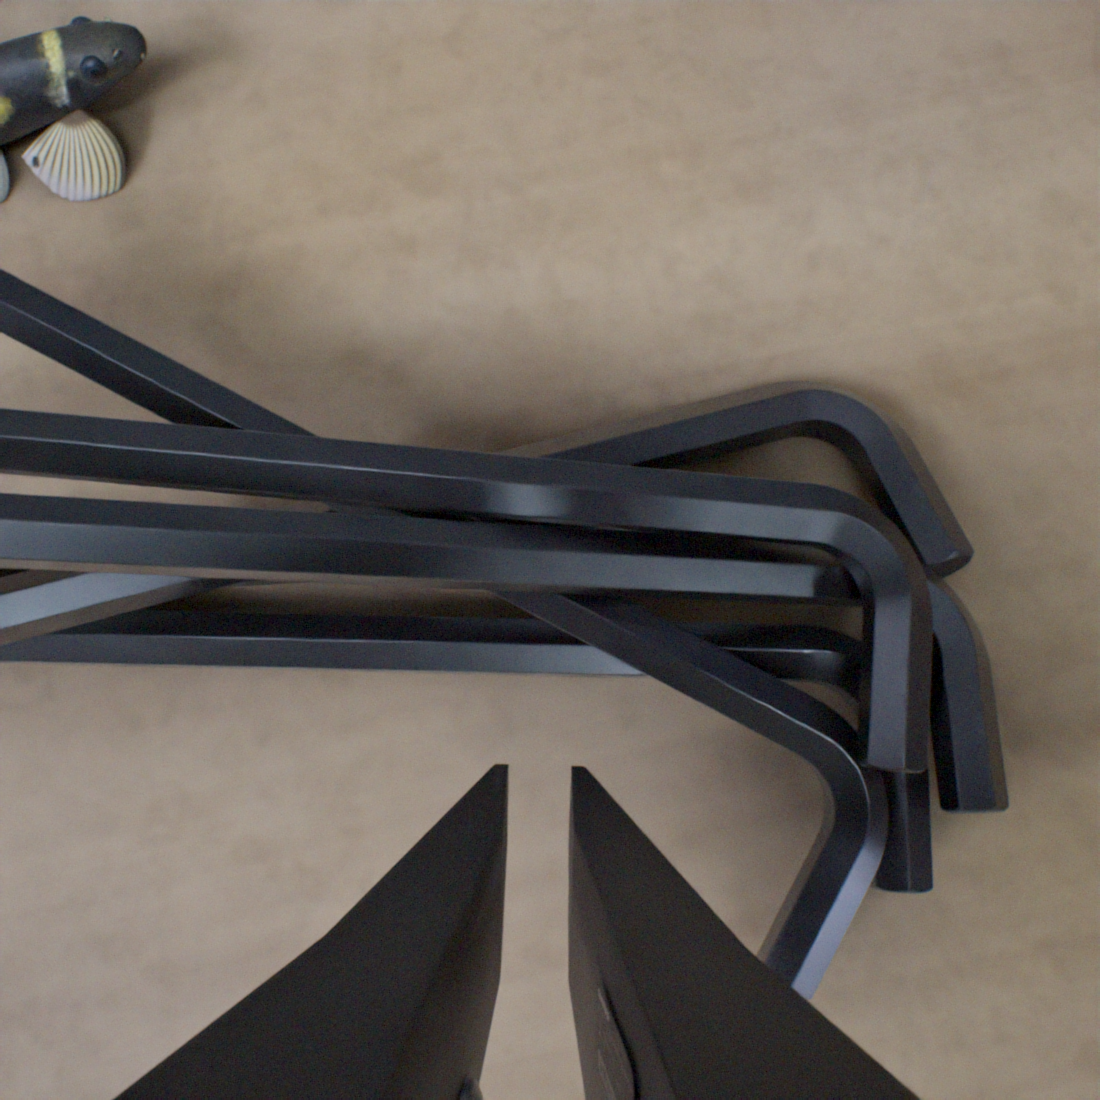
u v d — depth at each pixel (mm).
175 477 146
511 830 170
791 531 149
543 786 171
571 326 186
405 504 147
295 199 191
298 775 171
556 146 193
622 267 189
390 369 185
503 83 196
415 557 141
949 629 159
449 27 198
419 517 154
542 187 192
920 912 168
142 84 195
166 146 193
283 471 145
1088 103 196
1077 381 185
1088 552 179
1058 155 194
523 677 174
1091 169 193
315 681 174
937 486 171
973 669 158
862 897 153
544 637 163
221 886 167
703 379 185
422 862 99
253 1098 69
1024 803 171
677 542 152
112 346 156
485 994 105
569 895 116
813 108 195
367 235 190
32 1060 162
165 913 167
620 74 196
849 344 186
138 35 178
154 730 172
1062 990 166
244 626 165
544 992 165
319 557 138
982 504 181
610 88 196
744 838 170
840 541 150
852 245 190
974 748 155
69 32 174
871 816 151
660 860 101
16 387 183
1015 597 178
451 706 173
